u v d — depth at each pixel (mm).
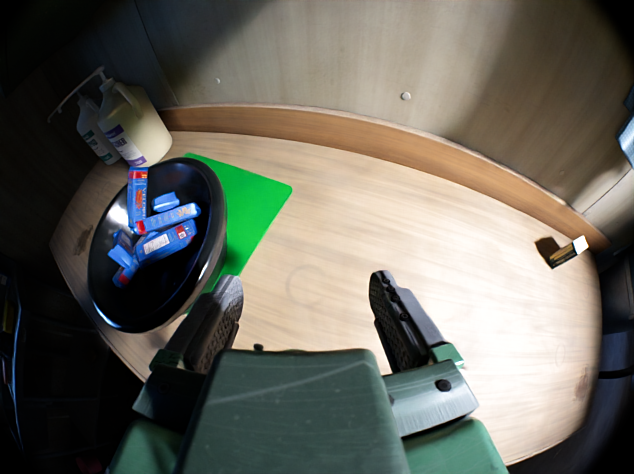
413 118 323
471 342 240
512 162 285
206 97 415
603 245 205
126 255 213
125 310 203
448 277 295
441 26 161
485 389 196
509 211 347
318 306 290
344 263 318
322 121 381
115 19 173
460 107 260
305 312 286
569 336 185
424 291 289
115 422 636
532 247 301
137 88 315
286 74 325
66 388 518
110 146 454
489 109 232
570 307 215
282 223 355
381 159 418
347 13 195
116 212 279
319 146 442
